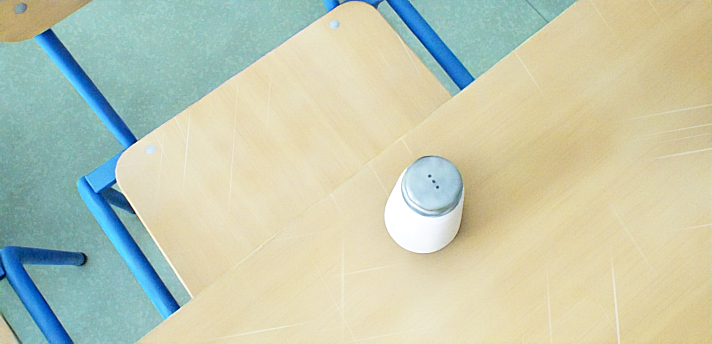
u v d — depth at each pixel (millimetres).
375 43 1031
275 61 1026
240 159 994
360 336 642
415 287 652
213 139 1001
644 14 710
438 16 1541
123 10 1552
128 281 1419
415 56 1026
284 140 999
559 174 674
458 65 1033
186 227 973
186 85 1511
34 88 1513
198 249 966
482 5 1545
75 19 1549
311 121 1005
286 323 646
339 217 667
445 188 560
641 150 679
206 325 646
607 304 646
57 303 1410
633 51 702
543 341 640
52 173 1471
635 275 652
